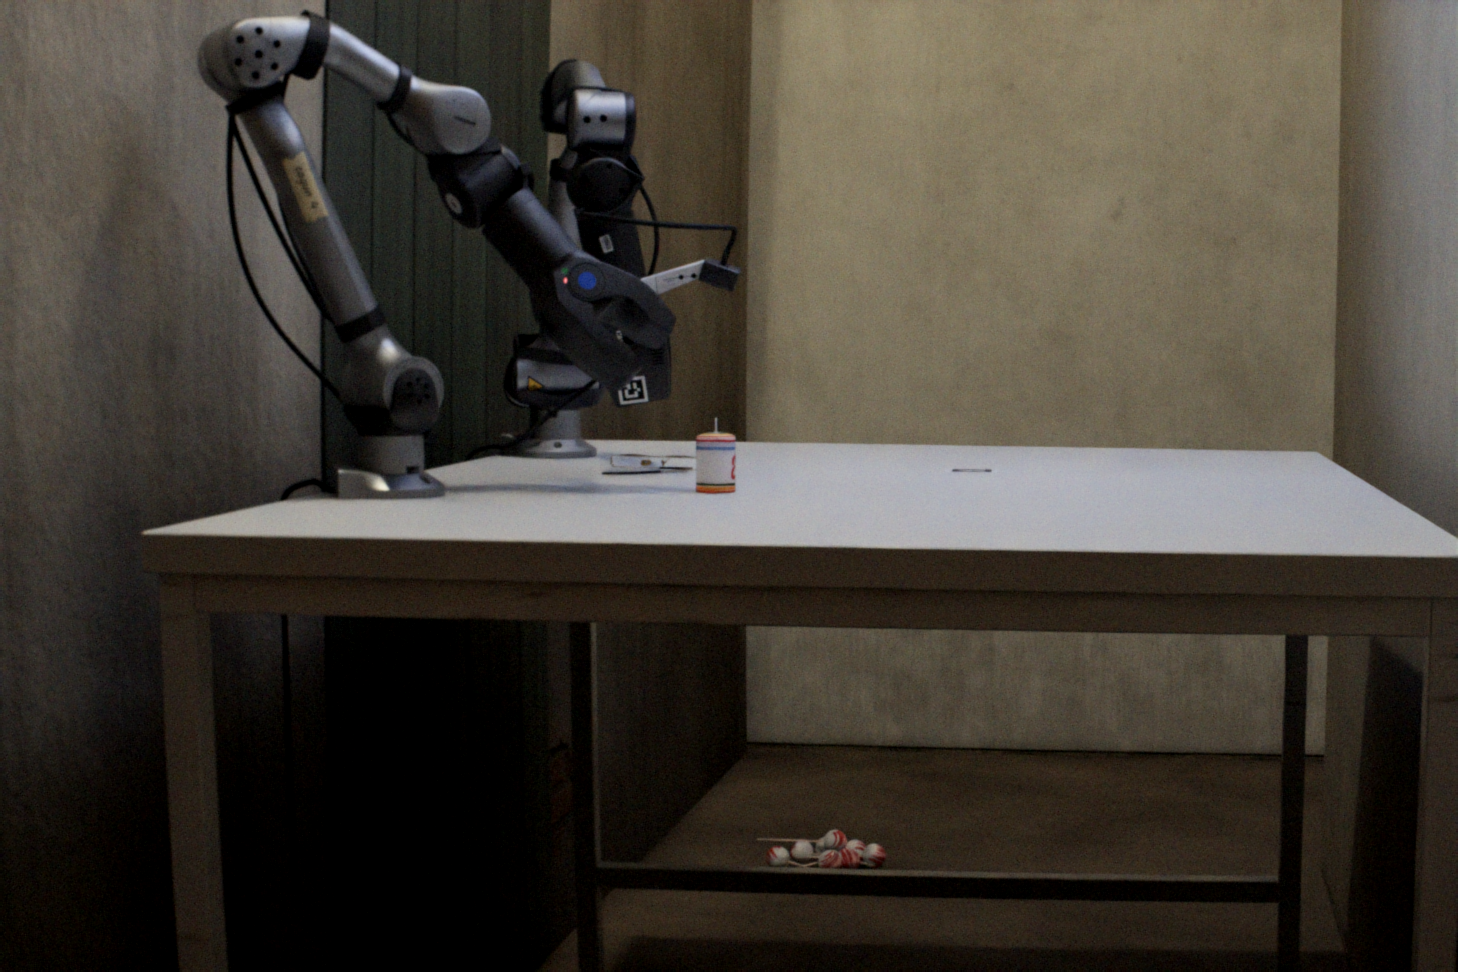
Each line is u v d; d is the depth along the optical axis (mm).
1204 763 4939
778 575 1612
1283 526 1839
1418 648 2560
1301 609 1634
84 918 1769
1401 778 2704
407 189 2574
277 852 2214
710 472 2073
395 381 1929
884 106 4855
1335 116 4857
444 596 1618
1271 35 4839
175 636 1616
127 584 1859
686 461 2546
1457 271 2273
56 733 1723
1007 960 3353
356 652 2440
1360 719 3269
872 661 4975
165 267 1921
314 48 1855
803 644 4971
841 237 4883
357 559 1603
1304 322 4901
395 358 1938
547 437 2572
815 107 4855
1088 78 4849
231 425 2087
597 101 2222
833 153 4865
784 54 4844
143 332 1880
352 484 1932
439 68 2671
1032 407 4919
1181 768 4877
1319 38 4840
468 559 1606
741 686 4871
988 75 4848
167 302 1929
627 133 2238
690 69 4176
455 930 2806
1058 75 4848
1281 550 1637
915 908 3643
